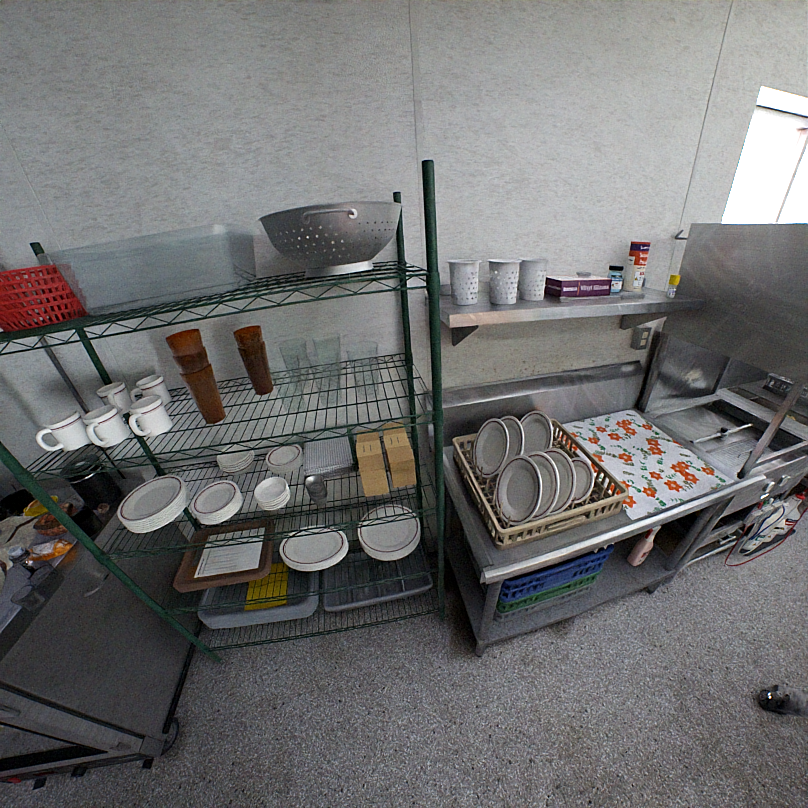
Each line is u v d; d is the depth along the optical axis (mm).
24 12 524
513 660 1259
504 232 1048
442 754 982
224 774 928
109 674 790
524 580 1043
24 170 659
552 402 1400
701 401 1562
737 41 840
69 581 746
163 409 766
